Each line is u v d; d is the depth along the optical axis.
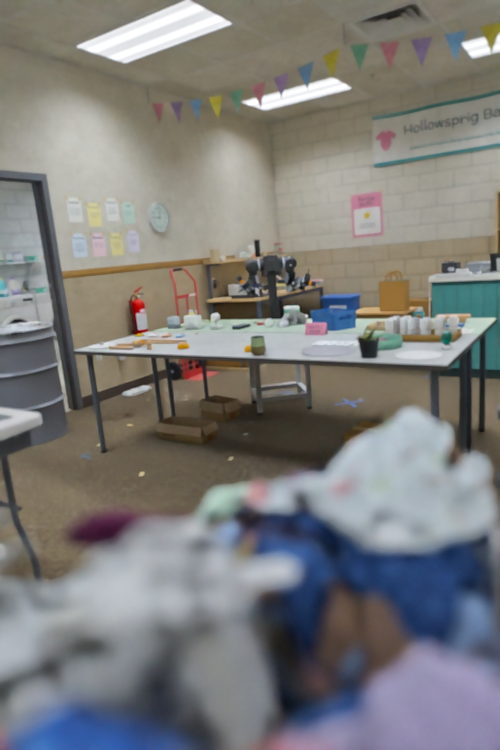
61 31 4.002
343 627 0.628
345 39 4.640
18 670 0.483
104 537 0.671
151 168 5.566
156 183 5.639
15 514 2.153
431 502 0.681
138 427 4.241
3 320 6.853
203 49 4.591
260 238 7.428
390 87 6.225
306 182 7.413
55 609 0.576
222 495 0.869
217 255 6.300
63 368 4.884
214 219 6.519
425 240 6.750
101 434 3.702
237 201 6.914
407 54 5.157
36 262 8.128
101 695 0.437
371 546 0.619
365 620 0.624
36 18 3.760
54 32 4.008
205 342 3.420
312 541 0.697
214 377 5.743
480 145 6.177
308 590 0.619
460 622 0.615
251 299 6.085
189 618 0.594
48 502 3.019
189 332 3.936
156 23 3.993
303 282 4.042
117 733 0.294
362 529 0.619
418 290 6.939
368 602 0.628
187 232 6.101
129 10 3.761
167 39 4.301
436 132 6.386
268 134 7.477
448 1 4.062
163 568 0.467
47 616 0.563
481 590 0.643
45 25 3.880
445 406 4.103
